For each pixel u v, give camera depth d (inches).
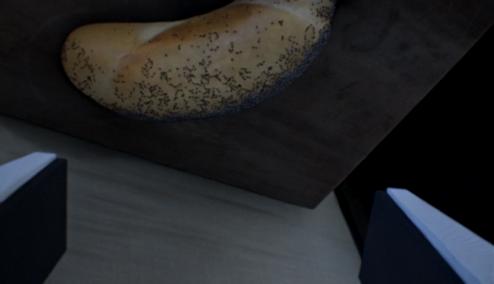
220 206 13.54
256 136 12.64
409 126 15.51
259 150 13.01
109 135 11.71
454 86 14.41
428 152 14.51
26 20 9.31
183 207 12.64
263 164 13.41
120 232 10.84
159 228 11.62
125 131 11.72
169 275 10.76
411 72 12.10
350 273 14.76
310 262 14.03
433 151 14.36
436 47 11.69
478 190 12.63
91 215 10.70
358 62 11.58
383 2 10.55
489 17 11.34
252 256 12.80
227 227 13.07
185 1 9.70
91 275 9.60
